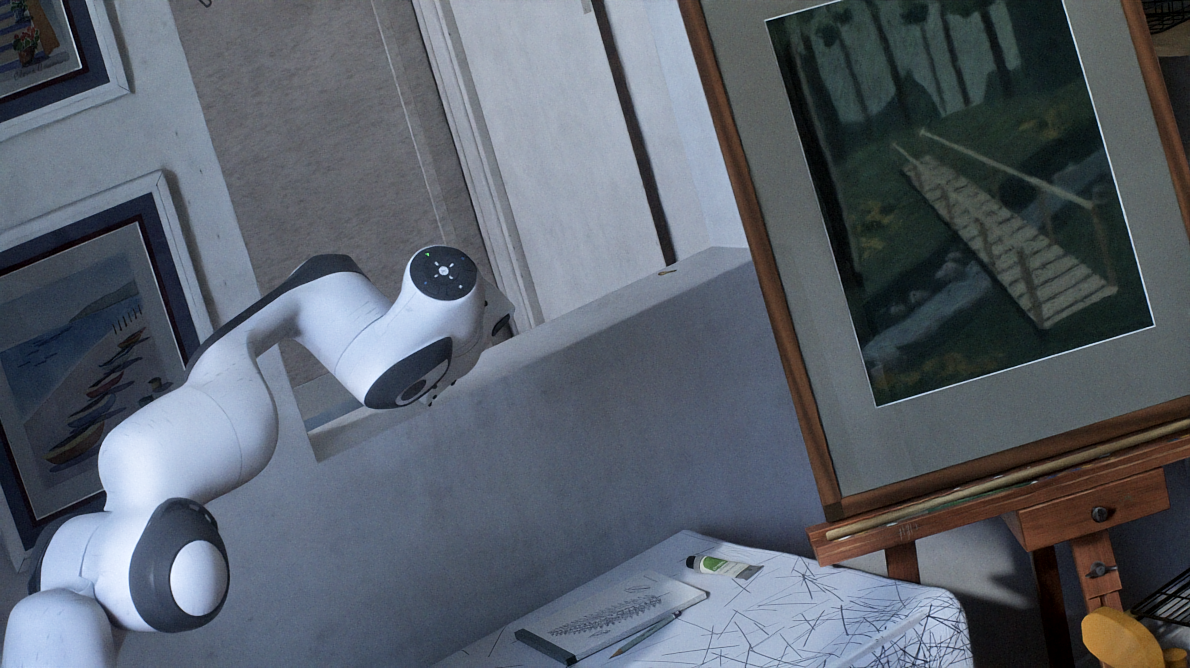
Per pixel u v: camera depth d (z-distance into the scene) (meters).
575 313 3.101
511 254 3.852
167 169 2.592
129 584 1.852
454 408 2.849
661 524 3.058
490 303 2.315
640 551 3.040
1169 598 3.496
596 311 3.078
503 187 3.823
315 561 2.745
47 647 1.818
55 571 1.910
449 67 3.763
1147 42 2.718
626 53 3.417
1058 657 3.234
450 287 2.152
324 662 2.761
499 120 3.749
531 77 3.614
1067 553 3.551
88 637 1.836
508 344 3.039
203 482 1.946
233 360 2.041
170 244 2.575
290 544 2.723
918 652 2.506
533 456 2.926
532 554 2.935
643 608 2.730
